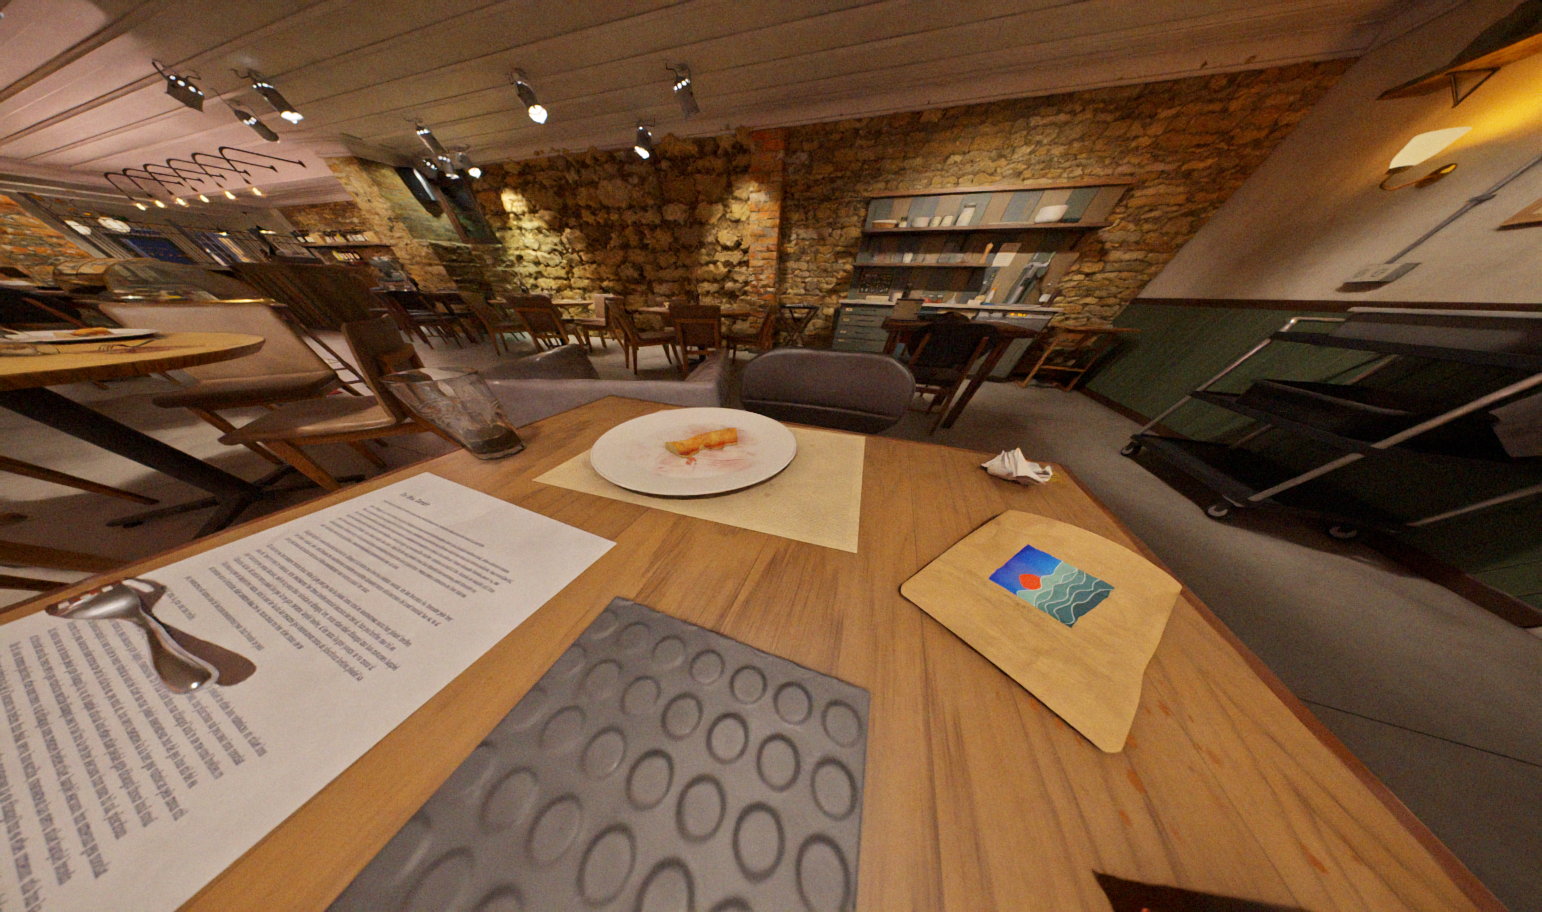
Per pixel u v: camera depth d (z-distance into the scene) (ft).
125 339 3.072
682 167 10.091
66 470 4.388
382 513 0.898
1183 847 0.388
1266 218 6.134
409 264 14.437
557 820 0.387
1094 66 6.345
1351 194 5.017
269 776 0.421
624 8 5.546
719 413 1.562
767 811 0.398
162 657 0.505
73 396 6.945
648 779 0.421
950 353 5.116
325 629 0.598
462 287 15.090
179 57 7.161
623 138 9.858
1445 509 3.344
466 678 0.531
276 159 12.022
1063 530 0.774
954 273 9.522
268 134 9.304
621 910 0.332
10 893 0.337
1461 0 4.534
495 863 0.357
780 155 8.761
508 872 0.352
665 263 12.494
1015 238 8.530
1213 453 5.007
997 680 0.551
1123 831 0.398
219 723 0.469
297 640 0.579
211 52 6.925
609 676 0.531
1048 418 7.395
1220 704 0.527
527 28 6.046
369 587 0.682
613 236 12.435
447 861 0.357
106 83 8.243
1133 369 7.928
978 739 0.477
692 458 1.196
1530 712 2.217
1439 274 3.925
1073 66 6.389
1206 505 4.383
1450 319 2.925
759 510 0.957
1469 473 3.286
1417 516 3.486
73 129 11.018
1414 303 4.008
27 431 5.401
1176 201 7.319
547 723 0.472
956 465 1.247
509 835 0.375
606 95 8.025
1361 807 0.423
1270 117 6.216
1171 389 6.771
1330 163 5.433
